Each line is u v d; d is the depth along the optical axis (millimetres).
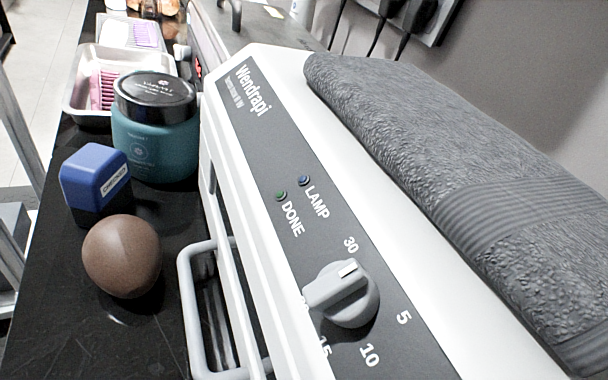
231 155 209
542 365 106
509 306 123
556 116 333
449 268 129
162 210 339
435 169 144
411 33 450
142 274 238
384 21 502
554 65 330
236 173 201
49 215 297
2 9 1989
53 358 217
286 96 214
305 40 474
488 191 138
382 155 165
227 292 258
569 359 101
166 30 735
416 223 145
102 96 452
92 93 440
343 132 194
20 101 1719
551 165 188
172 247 309
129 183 319
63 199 314
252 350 210
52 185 323
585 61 307
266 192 175
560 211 145
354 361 114
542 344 113
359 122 179
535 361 107
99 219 285
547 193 156
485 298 122
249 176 189
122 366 225
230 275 247
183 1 952
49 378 208
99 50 524
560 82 327
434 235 143
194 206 356
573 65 316
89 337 232
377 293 118
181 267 254
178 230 326
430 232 143
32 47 2169
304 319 131
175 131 323
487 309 118
